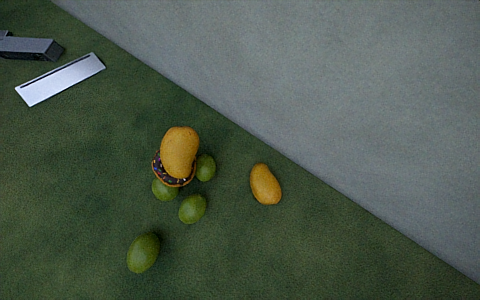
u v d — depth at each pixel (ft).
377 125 0.567
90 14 1.483
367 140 0.651
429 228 0.884
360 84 0.489
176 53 1.060
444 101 0.397
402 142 0.560
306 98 0.671
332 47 0.455
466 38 0.302
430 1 0.293
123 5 0.983
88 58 1.600
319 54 0.493
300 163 1.261
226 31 0.647
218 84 1.047
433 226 0.846
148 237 0.952
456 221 0.710
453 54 0.327
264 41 0.575
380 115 0.530
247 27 0.572
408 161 0.610
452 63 0.338
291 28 0.482
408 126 0.502
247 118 1.195
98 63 1.608
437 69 0.359
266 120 1.039
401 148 0.582
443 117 0.426
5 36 1.575
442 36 0.317
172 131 0.839
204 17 0.659
